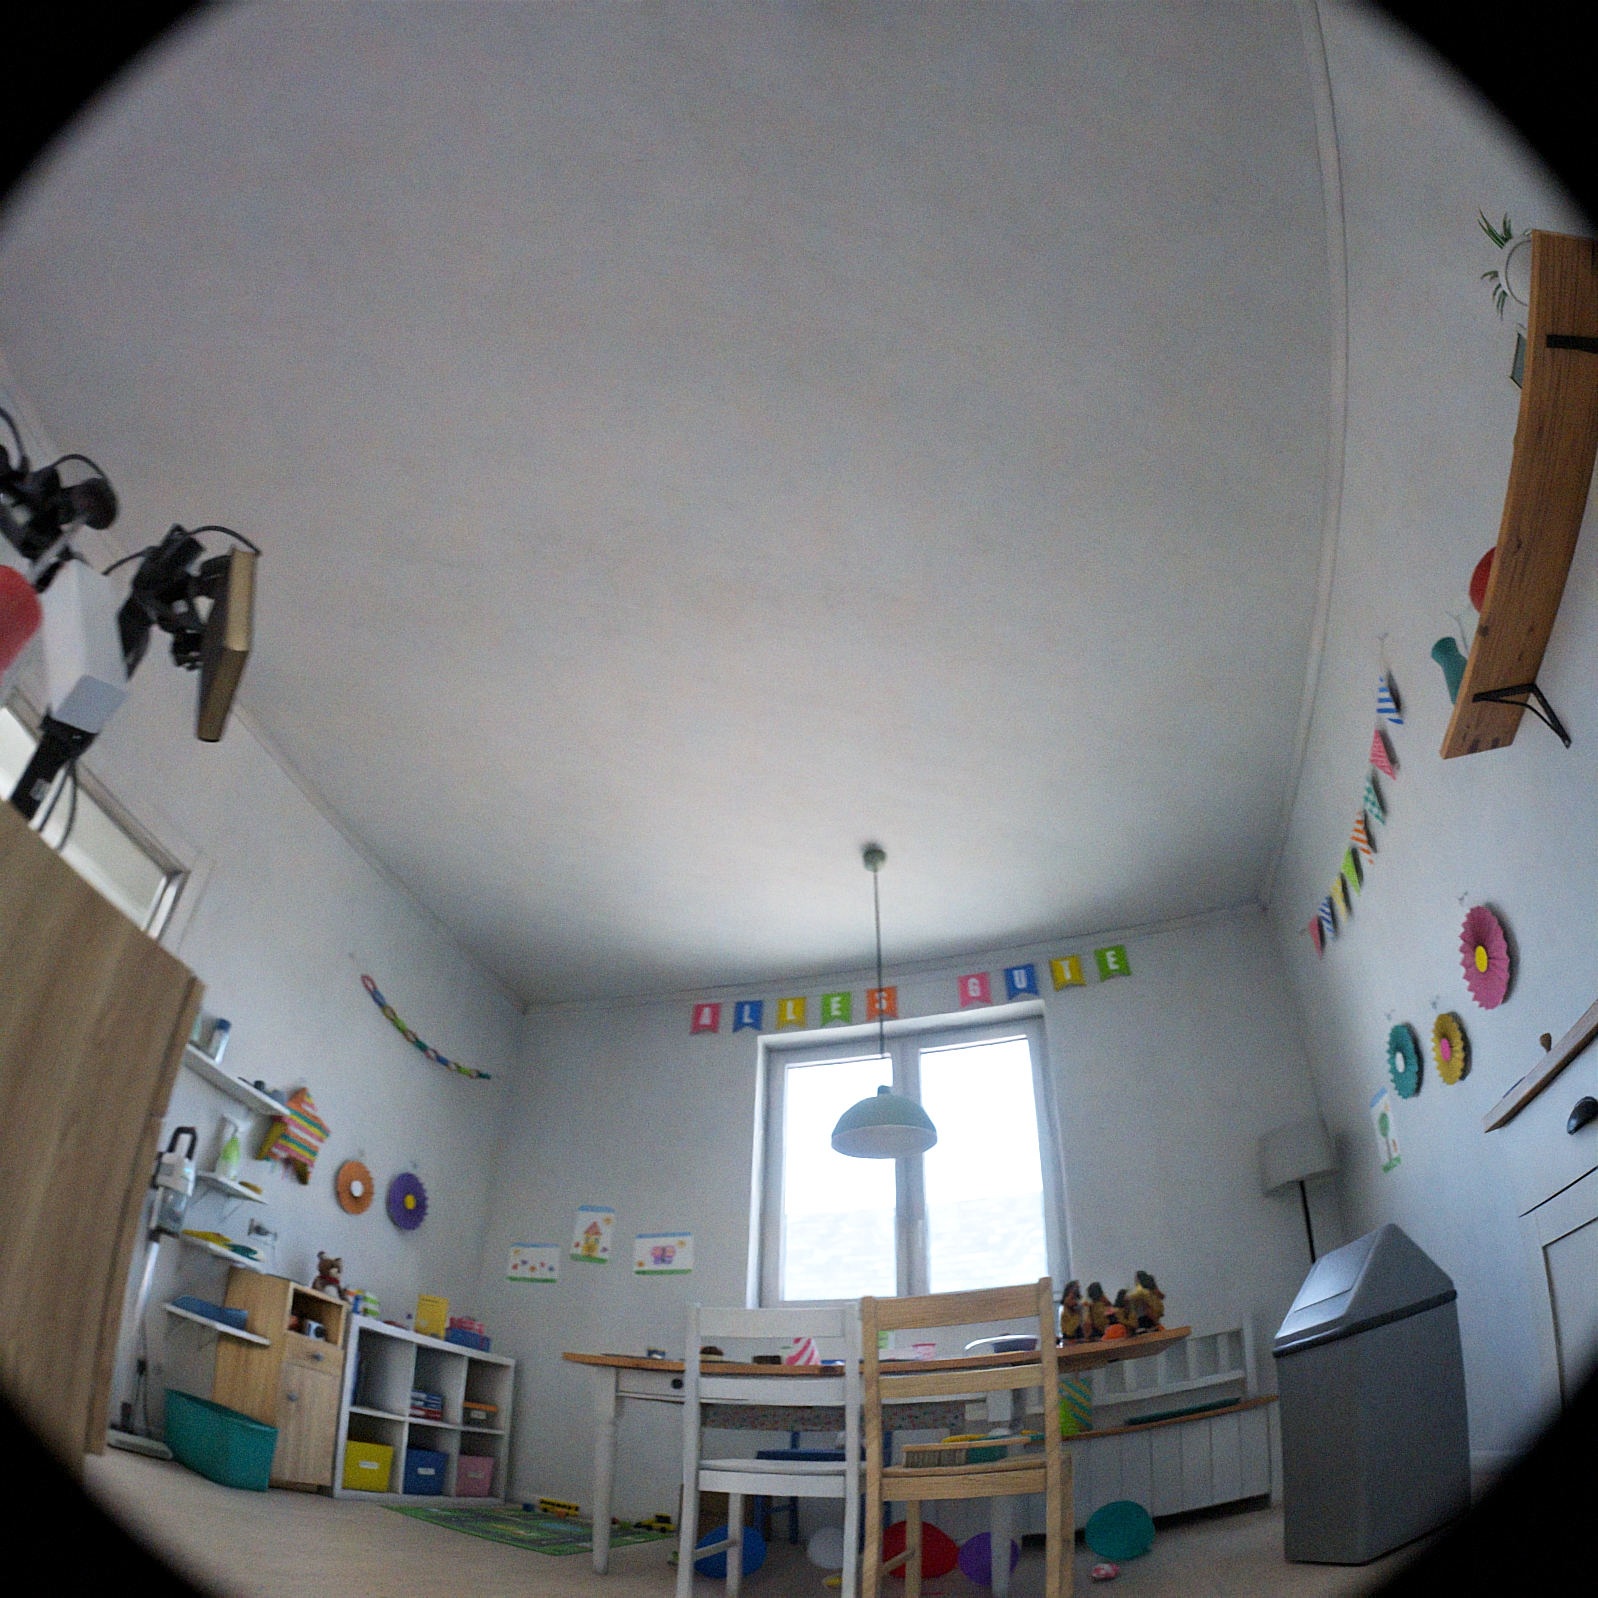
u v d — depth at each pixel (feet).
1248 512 7.674
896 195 5.687
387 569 8.497
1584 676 3.852
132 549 8.007
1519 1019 5.055
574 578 8.651
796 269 6.225
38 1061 1.460
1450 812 6.192
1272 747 10.167
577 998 15.431
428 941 13.414
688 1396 5.701
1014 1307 5.222
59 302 5.489
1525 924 4.971
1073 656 9.252
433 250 5.932
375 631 9.135
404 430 7.270
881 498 7.904
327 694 9.865
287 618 8.943
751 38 4.671
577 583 8.699
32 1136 1.375
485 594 8.787
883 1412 8.516
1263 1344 8.656
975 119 5.122
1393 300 4.915
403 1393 8.435
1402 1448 3.699
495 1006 14.928
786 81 4.960
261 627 9.025
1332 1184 9.704
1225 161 5.052
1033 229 5.811
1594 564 3.481
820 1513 8.868
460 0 4.192
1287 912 11.650
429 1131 12.291
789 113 5.174
